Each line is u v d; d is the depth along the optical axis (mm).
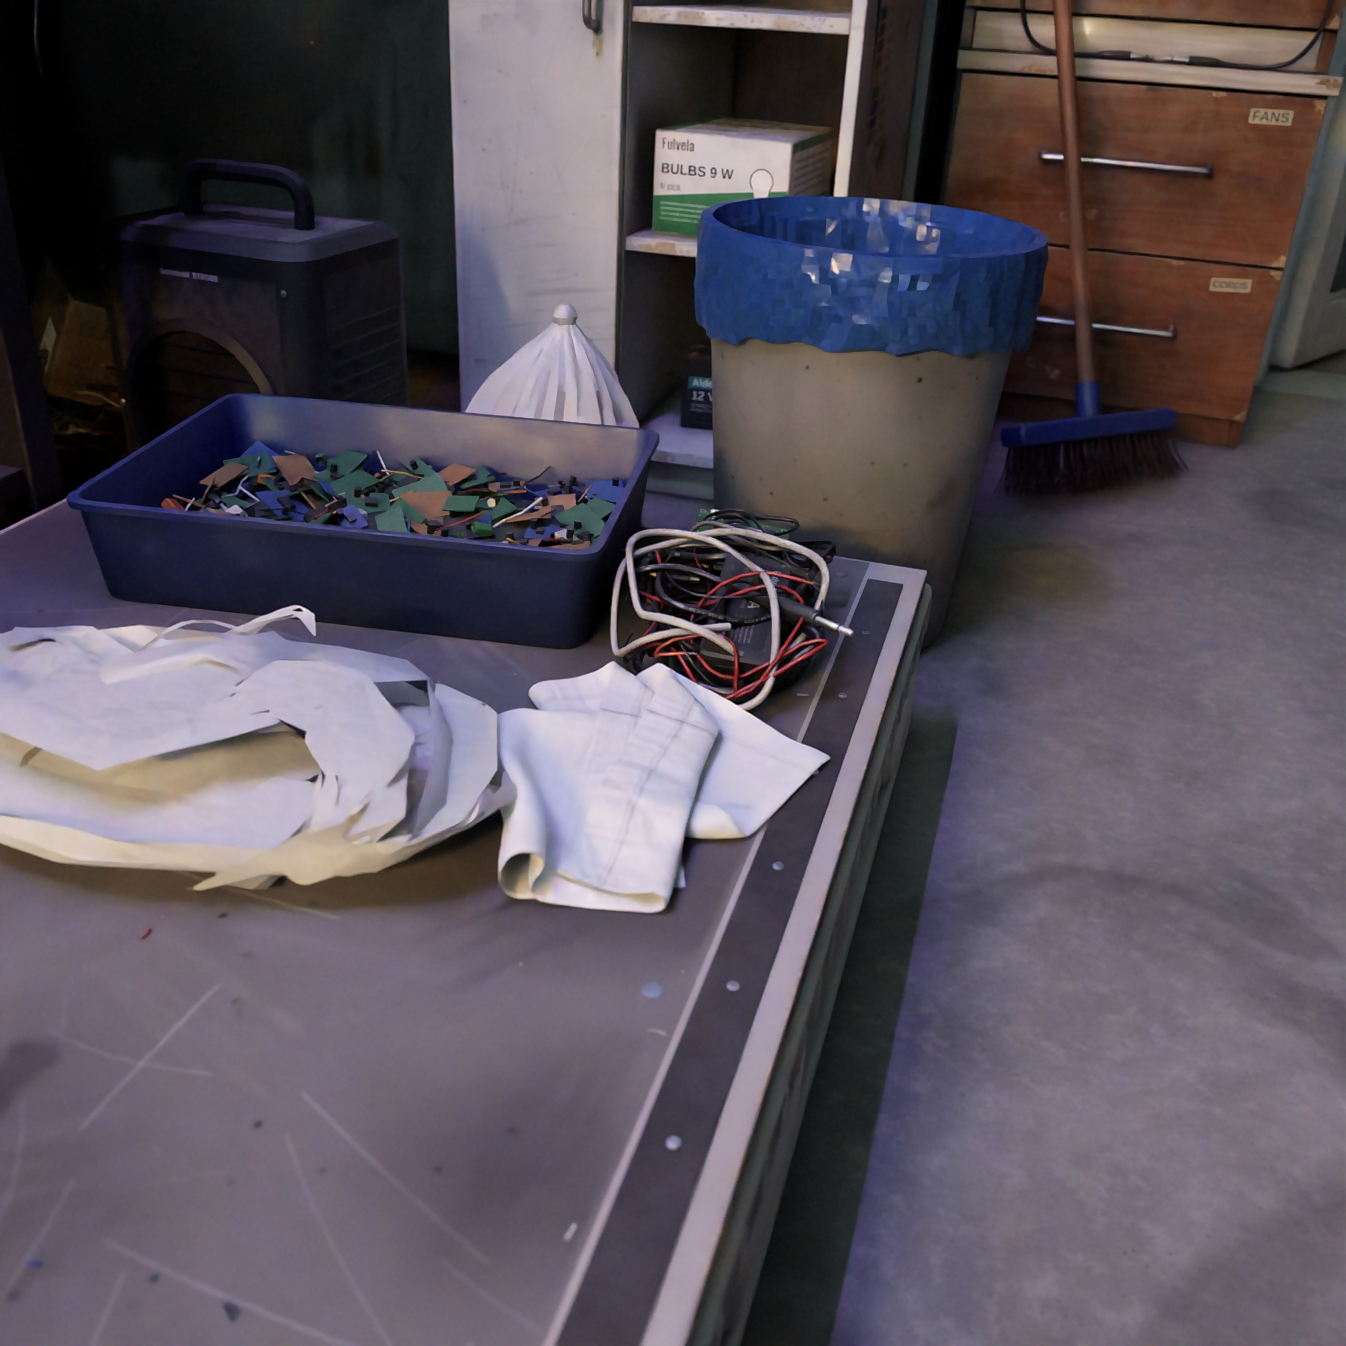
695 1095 586
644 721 830
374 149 2150
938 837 1061
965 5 1821
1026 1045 857
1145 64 1784
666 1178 545
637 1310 490
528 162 1523
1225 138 1801
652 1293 497
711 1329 510
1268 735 1230
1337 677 1342
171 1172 537
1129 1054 853
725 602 922
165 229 1263
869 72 1449
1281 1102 821
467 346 1654
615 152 1488
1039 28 1823
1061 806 1109
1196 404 1974
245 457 1167
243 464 1156
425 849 740
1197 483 1854
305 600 972
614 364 1608
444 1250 511
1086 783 1142
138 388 1343
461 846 744
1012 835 1068
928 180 2105
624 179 1518
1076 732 1219
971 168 1916
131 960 648
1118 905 992
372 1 2040
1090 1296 693
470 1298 493
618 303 1580
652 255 1670
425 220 2181
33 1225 511
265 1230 515
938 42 1905
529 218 1554
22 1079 577
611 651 962
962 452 1226
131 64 2207
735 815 778
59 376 1740
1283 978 925
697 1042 615
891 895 991
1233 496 1813
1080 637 1398
